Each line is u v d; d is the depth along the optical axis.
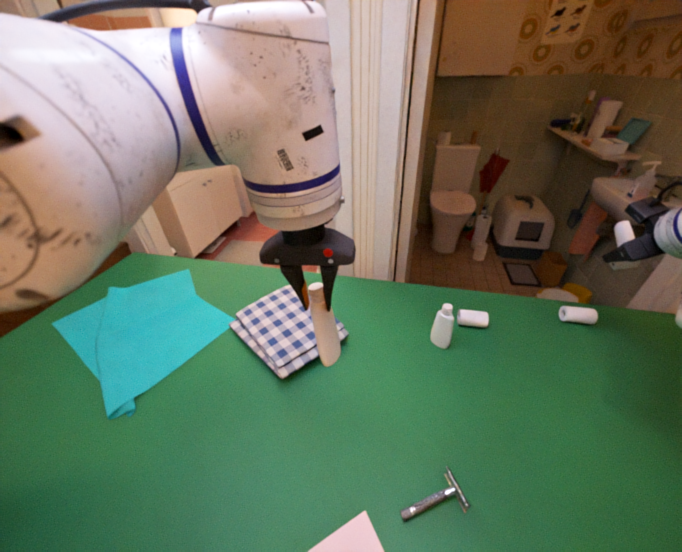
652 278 0.984
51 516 0.516
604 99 1.852
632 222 1.399
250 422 0.633
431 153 2.665
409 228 1.097
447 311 0.711
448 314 0.719
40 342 0.834
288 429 0.619
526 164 2.553
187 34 0.207
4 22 0.113
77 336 0.847
